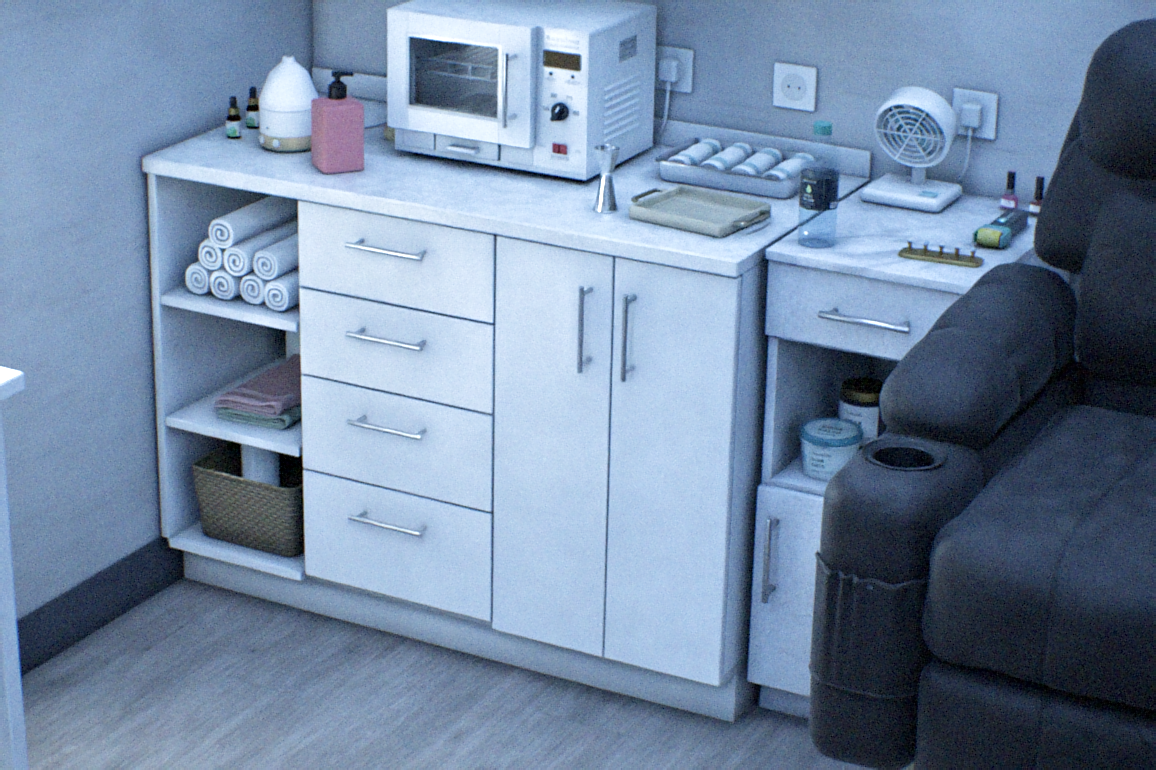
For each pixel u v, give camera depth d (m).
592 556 4.569
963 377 3.610
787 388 4.456
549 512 4.583
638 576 4.535
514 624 4.699
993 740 3.470
